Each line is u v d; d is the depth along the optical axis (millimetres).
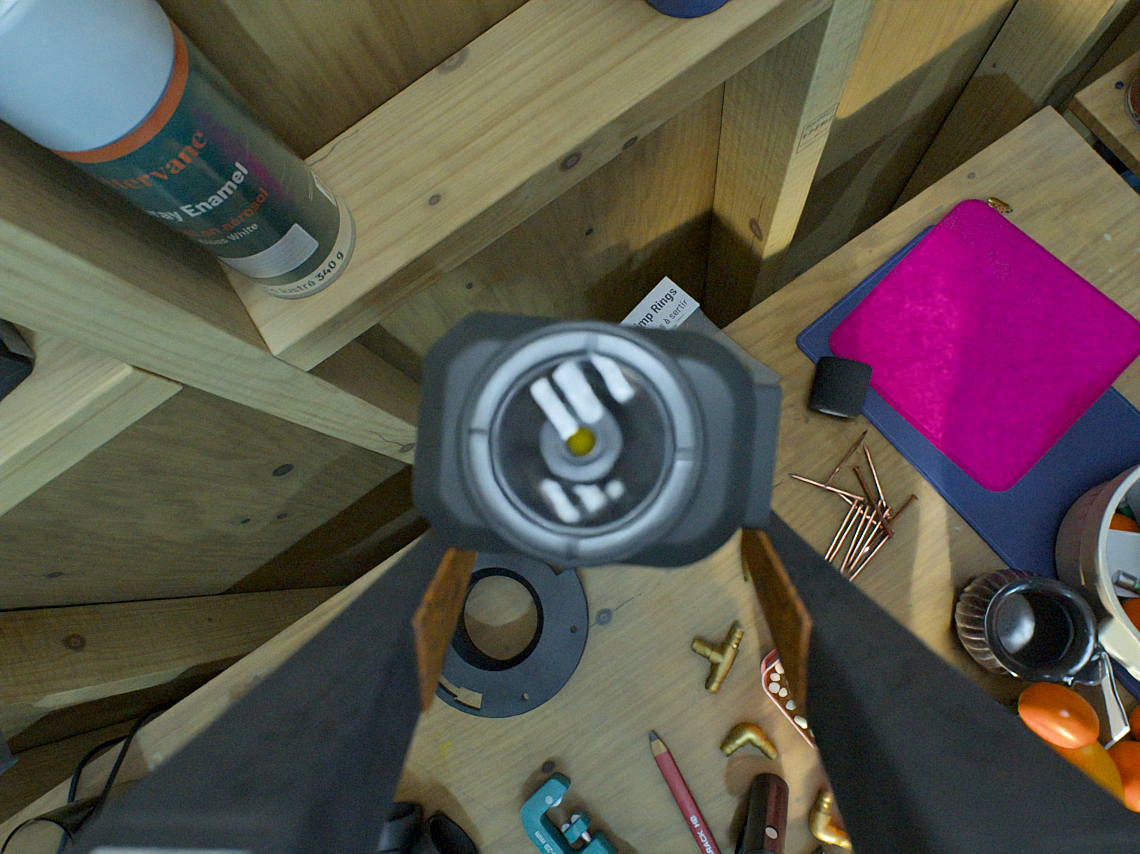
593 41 399
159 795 74
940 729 81
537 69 401
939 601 693
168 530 724
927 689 88
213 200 302
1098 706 607
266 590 1091
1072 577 643
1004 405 709
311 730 84
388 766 96
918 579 699
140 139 259
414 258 395
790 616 114
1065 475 693
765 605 132
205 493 702
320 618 779
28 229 250
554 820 711
